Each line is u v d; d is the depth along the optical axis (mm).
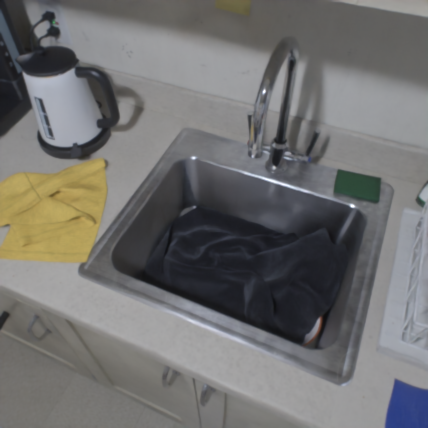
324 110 911
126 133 1052
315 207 938
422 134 856
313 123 931
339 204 902
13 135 1051
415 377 659
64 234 841
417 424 615
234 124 1025
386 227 852
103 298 754
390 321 716
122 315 732
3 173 963
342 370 665
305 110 932
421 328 706
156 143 1026
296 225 1006
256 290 874
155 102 1083
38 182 911
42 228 851
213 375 664
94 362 1166
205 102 1011
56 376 1544
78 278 781
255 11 810
